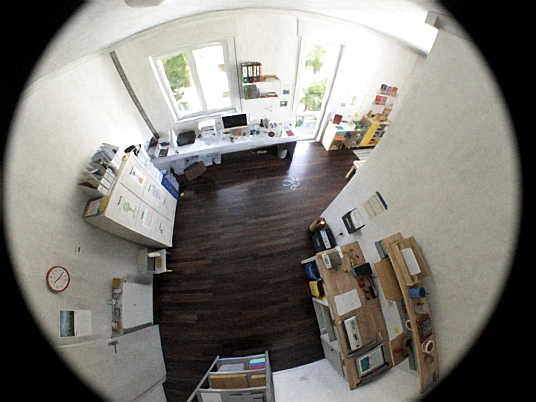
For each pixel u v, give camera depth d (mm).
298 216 2760
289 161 3578
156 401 740
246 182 3234
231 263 2306
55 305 437
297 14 1429
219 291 2056
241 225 2681
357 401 496
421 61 1738
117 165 1438
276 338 1662
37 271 389
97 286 1026
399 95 2768
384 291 987
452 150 488
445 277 532
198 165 2583
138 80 1800
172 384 1104
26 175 410
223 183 3231
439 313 497
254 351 1553
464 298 346
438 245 626
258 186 3169
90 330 667
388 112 3248
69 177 933
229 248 2446
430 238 695
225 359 1396
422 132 669
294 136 2944
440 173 598
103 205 1103
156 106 2328
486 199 305
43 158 593
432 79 462
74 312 599
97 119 1309
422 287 639
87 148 1189
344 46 1932
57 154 762
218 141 2887
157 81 1949
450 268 508
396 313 923
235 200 2982
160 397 851
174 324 1714
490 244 261
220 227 2662
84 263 958
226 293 2041
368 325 1058
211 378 981
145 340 1259
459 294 392
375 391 519
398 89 2637
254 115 2970
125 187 1476
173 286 2058
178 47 1599
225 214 2809
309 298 1973
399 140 878
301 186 3150
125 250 1676
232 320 1815
